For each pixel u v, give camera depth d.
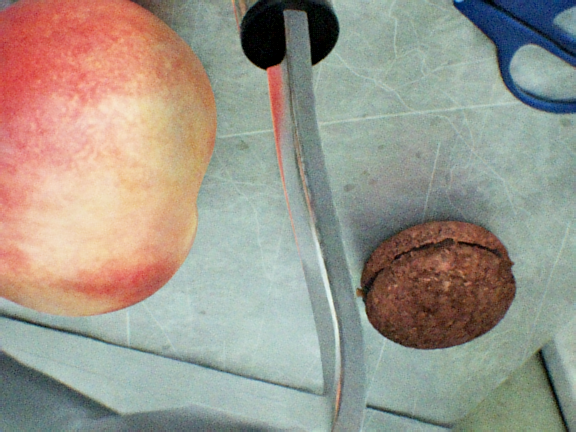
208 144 0.455
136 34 0.445
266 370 0.640
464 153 0.566
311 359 0.640
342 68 0.525
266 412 0.632
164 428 0.065
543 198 0.591
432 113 0.548
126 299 0.466
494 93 0.546
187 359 0.626
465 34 0.523
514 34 0.521
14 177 0.434
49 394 0.068
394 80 0.533
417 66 0.530
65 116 0.430
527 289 0.630
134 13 0.455
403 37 0.520
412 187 0.574
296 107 0.291
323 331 0.266
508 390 0.770
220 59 0.513
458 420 0.691
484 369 0.666
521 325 0.648
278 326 0.621
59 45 0.439
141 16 0.455
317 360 0.641
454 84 0.539
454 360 0.658
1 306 0.584
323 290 0.268
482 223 0.596
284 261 0.592
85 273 0.451
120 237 0.448
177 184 0.448
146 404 0.598
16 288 0.458
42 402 0.067
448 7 0.513
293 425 0.636
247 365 0.636
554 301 0.639
